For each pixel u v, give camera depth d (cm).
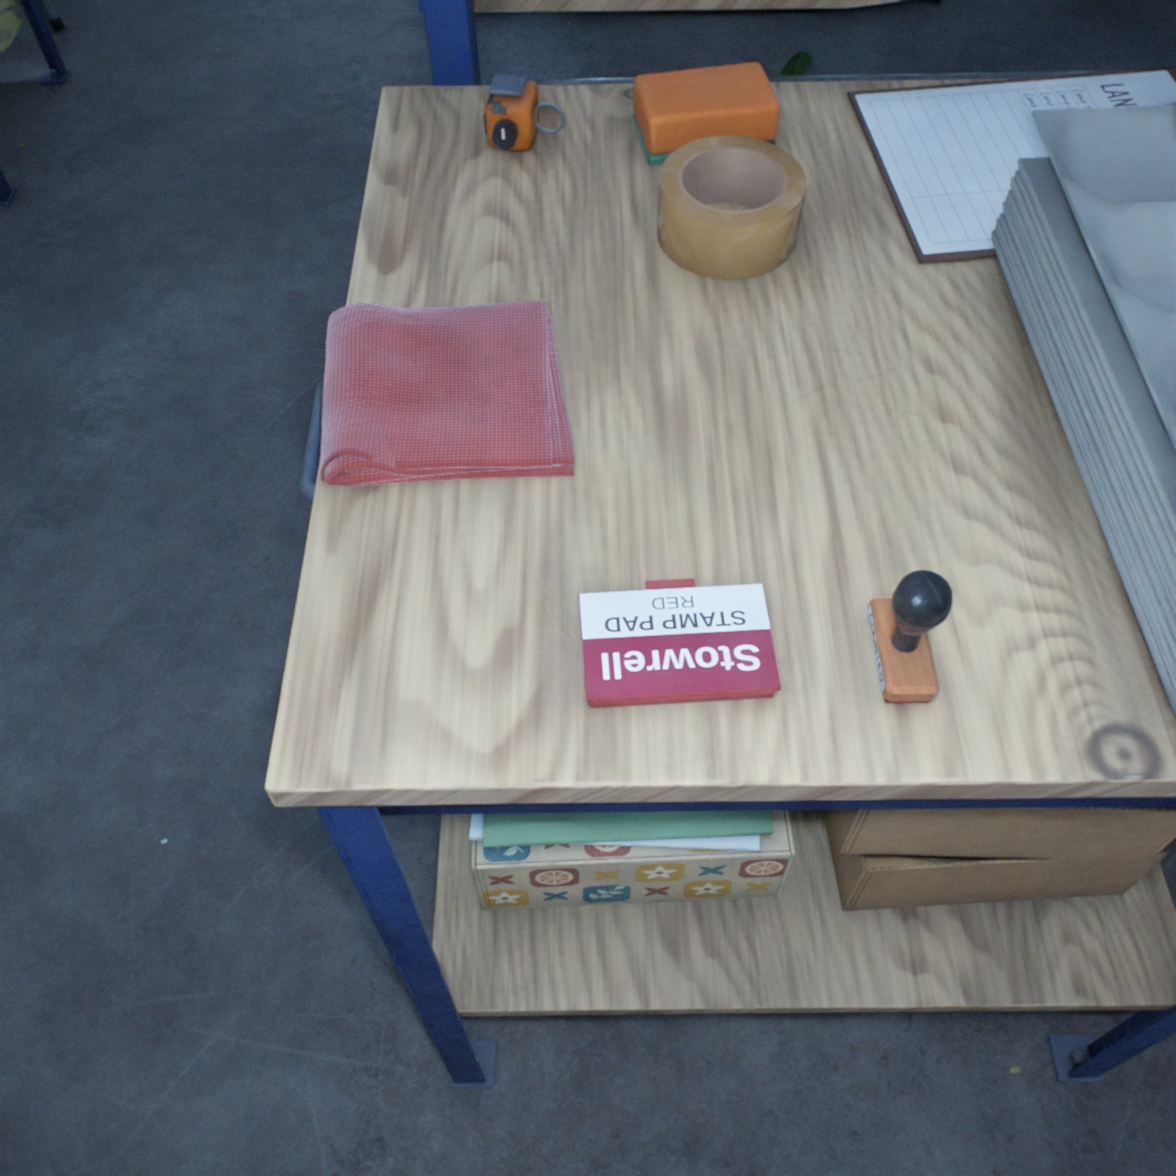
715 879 108.1
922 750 62.2
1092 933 110.8
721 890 110.7
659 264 85.7
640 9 102.4
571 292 84.0
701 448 75.0
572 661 65.6
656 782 61.2
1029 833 99.0
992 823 97.5
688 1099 130.0
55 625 167.8
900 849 102.8
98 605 169.8
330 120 241.2
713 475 73.7
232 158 233.6
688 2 101.9
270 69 252.4
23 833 149.1
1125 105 96.5
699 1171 125.8
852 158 93.2
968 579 68.8
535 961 109.5
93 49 257.2
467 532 71.1
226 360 199.7
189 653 164.9
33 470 185.2
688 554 70.0
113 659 164.3
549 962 109.4
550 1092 130.5
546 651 66.0
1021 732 62.8
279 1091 130.7
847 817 100.5
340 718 63.5
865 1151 126.8
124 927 141.8
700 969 108.9
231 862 146.6
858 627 66.8
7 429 190.4
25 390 195.6
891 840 101.2
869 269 85.2
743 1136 127.7
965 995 107.5
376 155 93.8
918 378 78.6
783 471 73.8
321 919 142.2
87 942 140.8
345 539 70.8
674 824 104.1
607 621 65.4
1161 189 73.1
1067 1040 133.0
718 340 80.9
